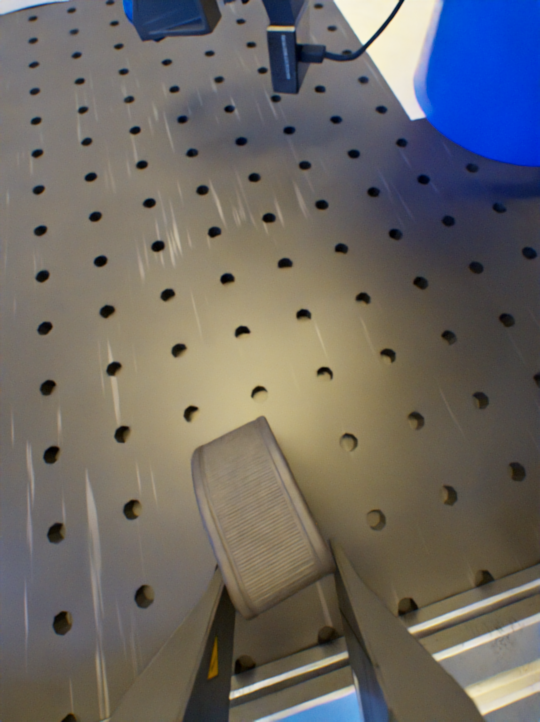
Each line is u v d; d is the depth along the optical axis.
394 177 0.280
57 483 0.202
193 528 0.192
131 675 0.169
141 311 0.241
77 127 0.309
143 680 0.084
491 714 0.130
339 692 0.135
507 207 0.267
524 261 0.249
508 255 0.251
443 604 0.172
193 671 0.086
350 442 0.218
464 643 0.140
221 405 0.216
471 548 0.185
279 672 0.158
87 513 0.196
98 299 0.245
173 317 0.239
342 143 0.295
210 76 0.331
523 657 0.137
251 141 0.298
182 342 0.232
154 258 0.257
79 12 0.377
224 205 0.273
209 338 0.233
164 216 0.271
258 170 0.286
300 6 0.213
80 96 0.325
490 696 0.136
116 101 0.321
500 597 0.164
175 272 0.252
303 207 0.271
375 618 0.097
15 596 0.182
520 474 0.202
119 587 0.183
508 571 0.181
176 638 0.097
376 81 0.323
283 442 0.208
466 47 0.238
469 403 0.213
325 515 0.193
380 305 0.239
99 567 0.186
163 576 0.184
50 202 0.279
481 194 0.272
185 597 0.180
